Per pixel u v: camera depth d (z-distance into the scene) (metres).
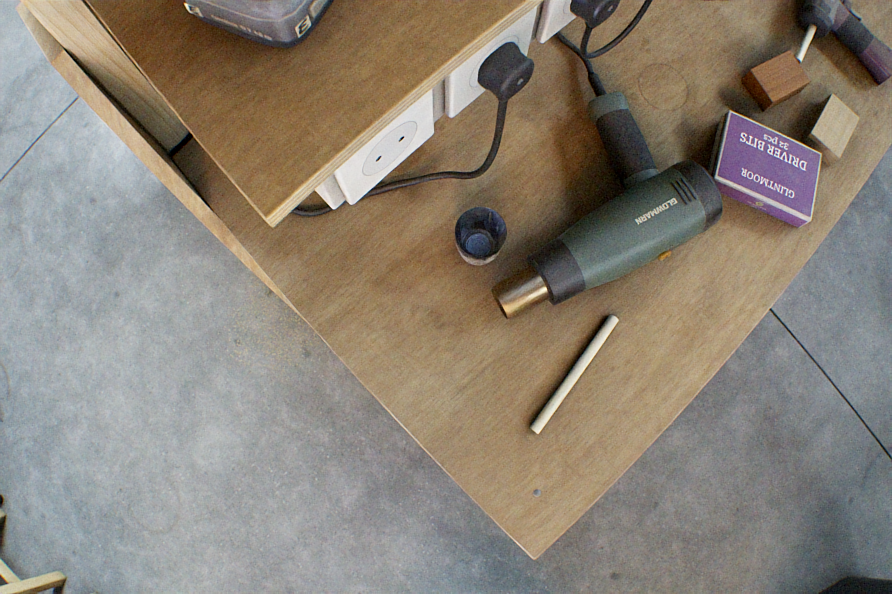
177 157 0.709
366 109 0.393
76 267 1.588
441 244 0.698
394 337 0.680
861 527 1.513
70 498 1.476
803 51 0.728
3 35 1.721
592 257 0.634
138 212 1.619
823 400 1.576
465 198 0.708
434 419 0.666
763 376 1.584
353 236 0.697
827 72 0.755
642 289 0.695
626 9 0.758
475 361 0.677
